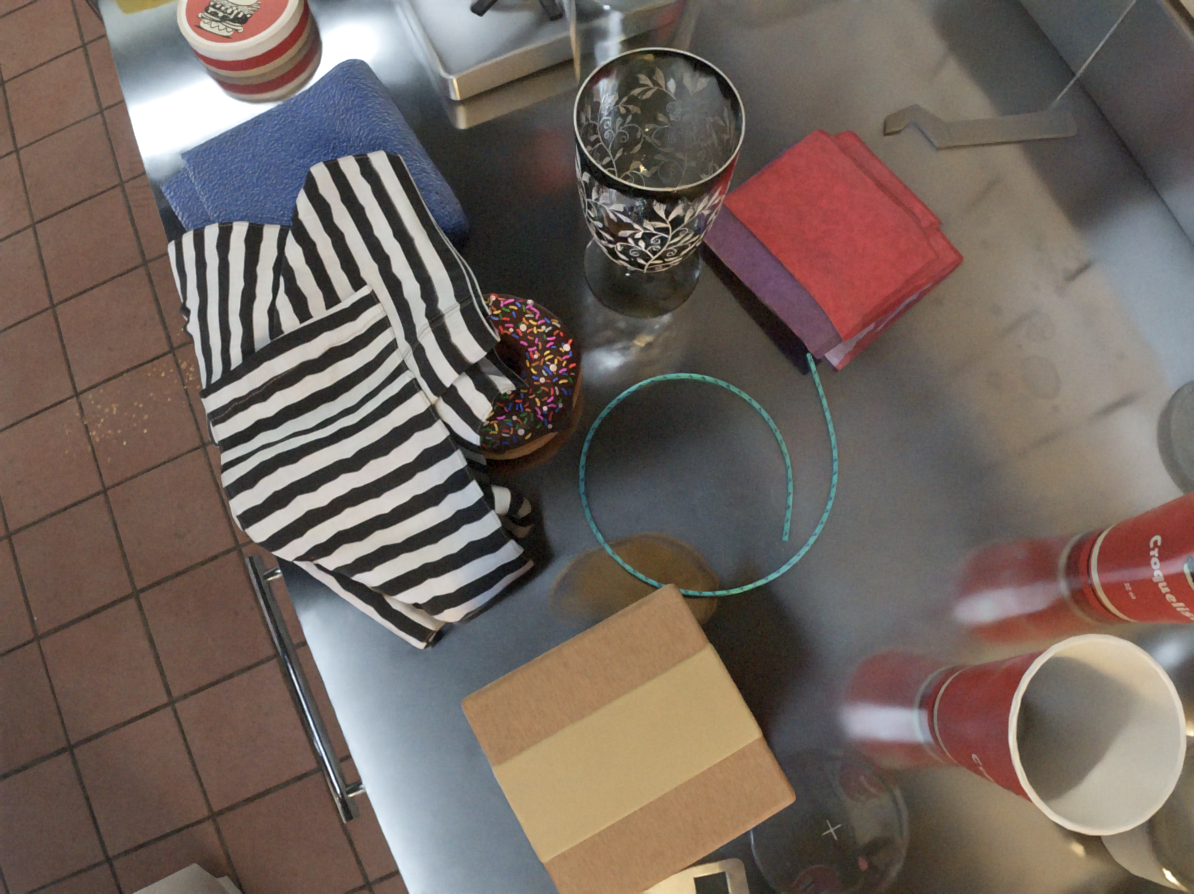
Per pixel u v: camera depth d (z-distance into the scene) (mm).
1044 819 466
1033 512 513
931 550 506
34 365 1476
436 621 480
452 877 456
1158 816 420
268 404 504
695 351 537
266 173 544
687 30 602
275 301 514
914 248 538
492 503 473
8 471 1424
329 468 477
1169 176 558
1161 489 518
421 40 570
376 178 526
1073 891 455
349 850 1276
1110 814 356
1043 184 574
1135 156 579
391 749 473
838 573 502
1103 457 523
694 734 354
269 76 589
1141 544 435
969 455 522
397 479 476
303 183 543
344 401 501
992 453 523
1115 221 568
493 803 466
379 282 515
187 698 1332
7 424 1446
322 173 519
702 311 544
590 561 502
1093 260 559
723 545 506
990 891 455
